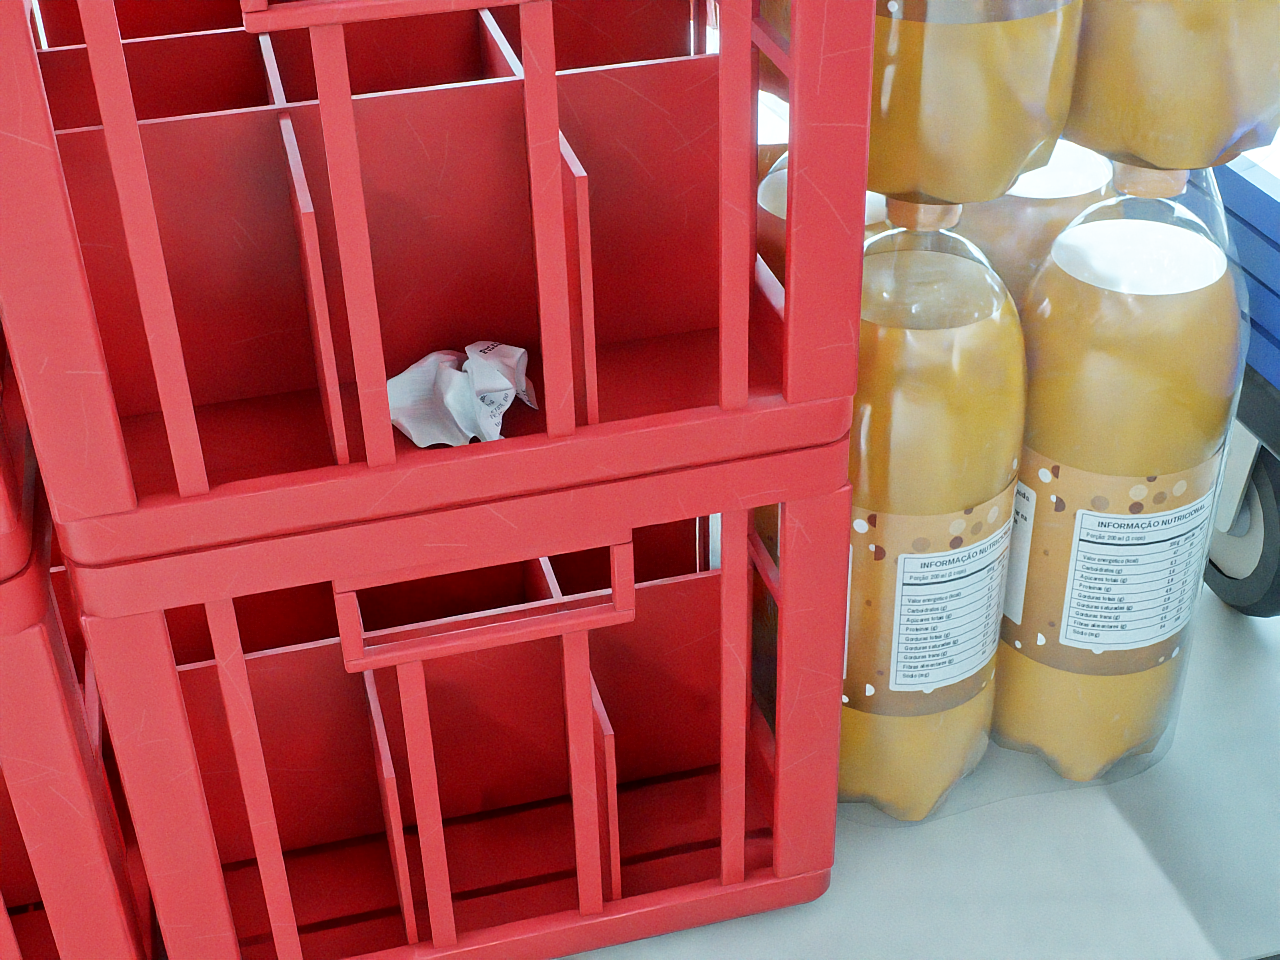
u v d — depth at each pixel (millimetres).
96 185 646
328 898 819
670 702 858
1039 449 785
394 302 703
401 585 896
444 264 700
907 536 755
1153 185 730
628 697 849
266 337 697
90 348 571
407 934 774
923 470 735
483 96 666
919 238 818
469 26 748
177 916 713
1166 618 821
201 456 605
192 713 787
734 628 711
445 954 764
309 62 738
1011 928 805
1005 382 731
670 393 703
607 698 846
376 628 906
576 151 688
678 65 680
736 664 722
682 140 697
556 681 832
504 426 685
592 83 675
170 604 631
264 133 652
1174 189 733
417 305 706
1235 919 806
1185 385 746
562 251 599
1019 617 838
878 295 740
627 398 700
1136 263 758
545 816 861
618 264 720
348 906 815
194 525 615
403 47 745
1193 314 737
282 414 698
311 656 787
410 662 677
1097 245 774
